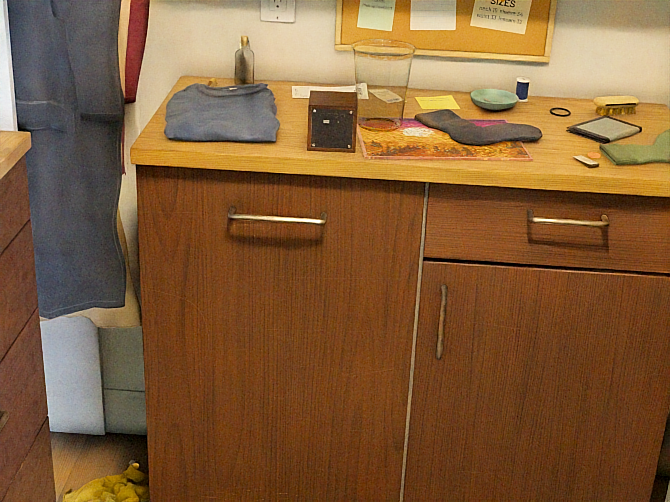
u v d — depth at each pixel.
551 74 2.194
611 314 1.934
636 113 2.131
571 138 1.976
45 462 2.080
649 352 1.961
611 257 1.889
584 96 2.208
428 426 2.061
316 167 1.833
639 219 1.855
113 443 2.586
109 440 2.596
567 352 1.973
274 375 2.037
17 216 1.834
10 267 1.815
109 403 2.591
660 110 2.156
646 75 2.180
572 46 2.166
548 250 1.892
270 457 2.118
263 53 2.217
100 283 2.015
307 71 2.227
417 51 2.180
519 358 1.985
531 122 2.052
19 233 1.851
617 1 2.122
